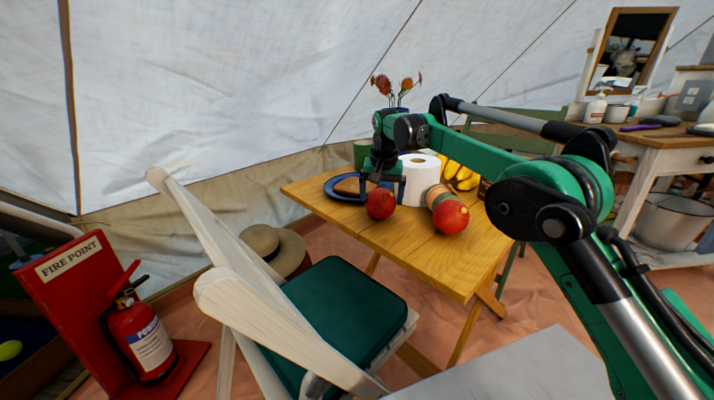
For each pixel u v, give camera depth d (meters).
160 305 1.181
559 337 0.432
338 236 1.730
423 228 0.549
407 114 0.382
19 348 0.949
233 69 0.664
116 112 0.604
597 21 1.264
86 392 0.905
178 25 0.499
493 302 0.837
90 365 0.790
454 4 0.930
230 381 0.687
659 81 1.723
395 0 0.784
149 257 1.107
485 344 1.021
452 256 0.464
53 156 0.647
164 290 1.183
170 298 1.210
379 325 0.581
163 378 0.897
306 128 1.285
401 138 0.355
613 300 0.120
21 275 0.639
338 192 0.698
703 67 1.141
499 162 0.246
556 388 0.363
